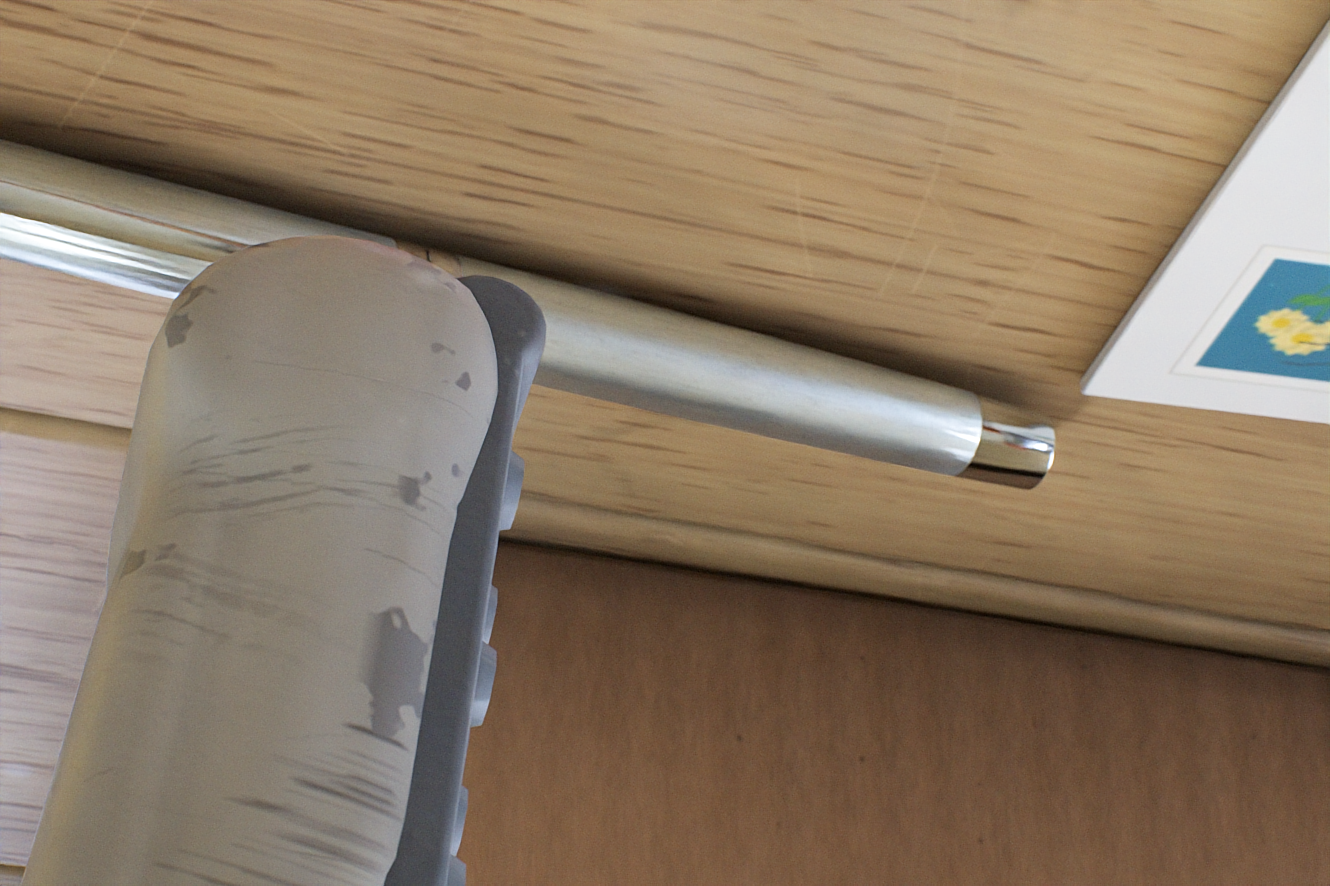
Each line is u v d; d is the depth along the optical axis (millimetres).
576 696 388
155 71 309
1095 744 411
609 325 337
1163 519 394
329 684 94
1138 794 410
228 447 100
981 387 365
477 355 104
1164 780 412
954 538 399
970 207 331
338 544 98
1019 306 349
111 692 94
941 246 338
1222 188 324
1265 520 394
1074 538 399
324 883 90
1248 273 339
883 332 354
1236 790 415
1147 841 406
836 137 319
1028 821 402
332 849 90
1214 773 415
